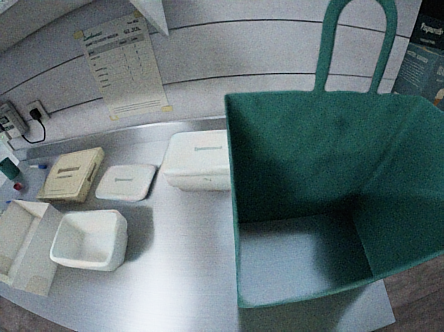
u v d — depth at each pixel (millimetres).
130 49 419
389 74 432
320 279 286
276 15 364
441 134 140
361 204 327
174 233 396
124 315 273
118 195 461
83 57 421
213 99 543
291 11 353
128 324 261
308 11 347
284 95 183
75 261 280
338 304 245
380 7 299
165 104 548
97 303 287
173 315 274
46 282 295
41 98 496
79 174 515
